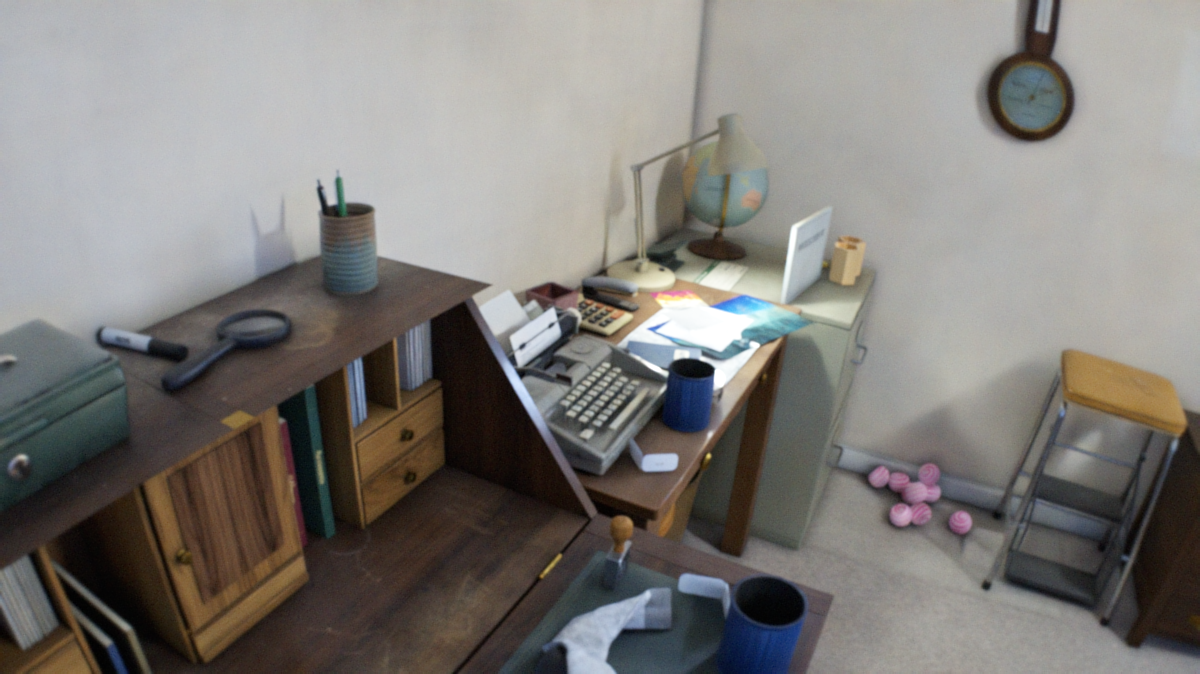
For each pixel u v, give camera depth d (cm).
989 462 227.8
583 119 168.1
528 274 163.9
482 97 132.0
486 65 130.3
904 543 216.2
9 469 48.0
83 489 53.0
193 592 69.3
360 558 90.9
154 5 70.3
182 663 71.6
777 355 181.0
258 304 87.6
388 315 87.1
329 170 103.6
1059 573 195.7
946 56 191.3
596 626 81.7
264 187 93.6
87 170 69.2
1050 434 179.2
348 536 94.3
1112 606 179.0
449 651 78.9
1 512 48.4
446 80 121.6
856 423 244.6
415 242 126.1
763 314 176.6
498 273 152.8
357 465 92.3
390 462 98.3
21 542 46.3
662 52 197.7
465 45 123.3
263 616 79.4
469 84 127.5
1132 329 192.4
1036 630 181.7
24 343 57.0
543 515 101.8
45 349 56.4
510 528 98.8
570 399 121.9
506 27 132.3
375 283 94.0
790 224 230.7
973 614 188.4
